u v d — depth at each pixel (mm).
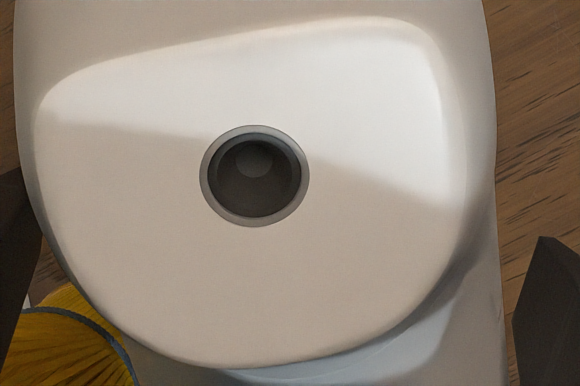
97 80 92
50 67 95
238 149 96
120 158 94
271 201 96
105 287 97
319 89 93
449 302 132
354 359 127
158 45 92
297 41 91
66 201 95
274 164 97
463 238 99
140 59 92
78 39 96
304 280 97
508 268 258
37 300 290
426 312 128
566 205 253
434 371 138
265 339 99
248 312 98
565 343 136
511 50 250
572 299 136
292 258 97
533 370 143
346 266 97
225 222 96
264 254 96
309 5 93
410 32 92
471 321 140
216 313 98
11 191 133
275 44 91
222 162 95
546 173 253
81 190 94
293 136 94
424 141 94
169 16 95
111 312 98
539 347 142
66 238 96
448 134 94
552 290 141
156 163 94
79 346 213
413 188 95
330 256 97
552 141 251
